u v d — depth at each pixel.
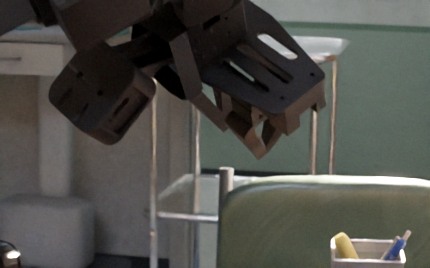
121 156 3.378
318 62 2.501
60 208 3.067
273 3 4.602
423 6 4.479
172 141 3.321
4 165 3.464
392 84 4.574
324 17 4.572
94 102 0.546
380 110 4.607
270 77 0.576
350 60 4.588
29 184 3.460
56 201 3.143
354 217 1.524
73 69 0.560
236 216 1.538
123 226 3.426
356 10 4.539
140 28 0.579
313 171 2.532
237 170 4.781
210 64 0.589
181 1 0.534
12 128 3.432
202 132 4.782
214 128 4.767
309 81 0.570
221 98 0.683
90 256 3.163
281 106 0.561
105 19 0.491
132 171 3.381
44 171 3.196
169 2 0.548
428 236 1.525
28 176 3.455
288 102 0.562
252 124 0.604
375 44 4.552
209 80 0.581
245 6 0.616
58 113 3.142
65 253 3.078
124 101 0.549
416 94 4.562
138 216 3.409
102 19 0.490
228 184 1.578
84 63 0.558
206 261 3.707
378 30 4.537
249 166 4.772
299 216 1.530
